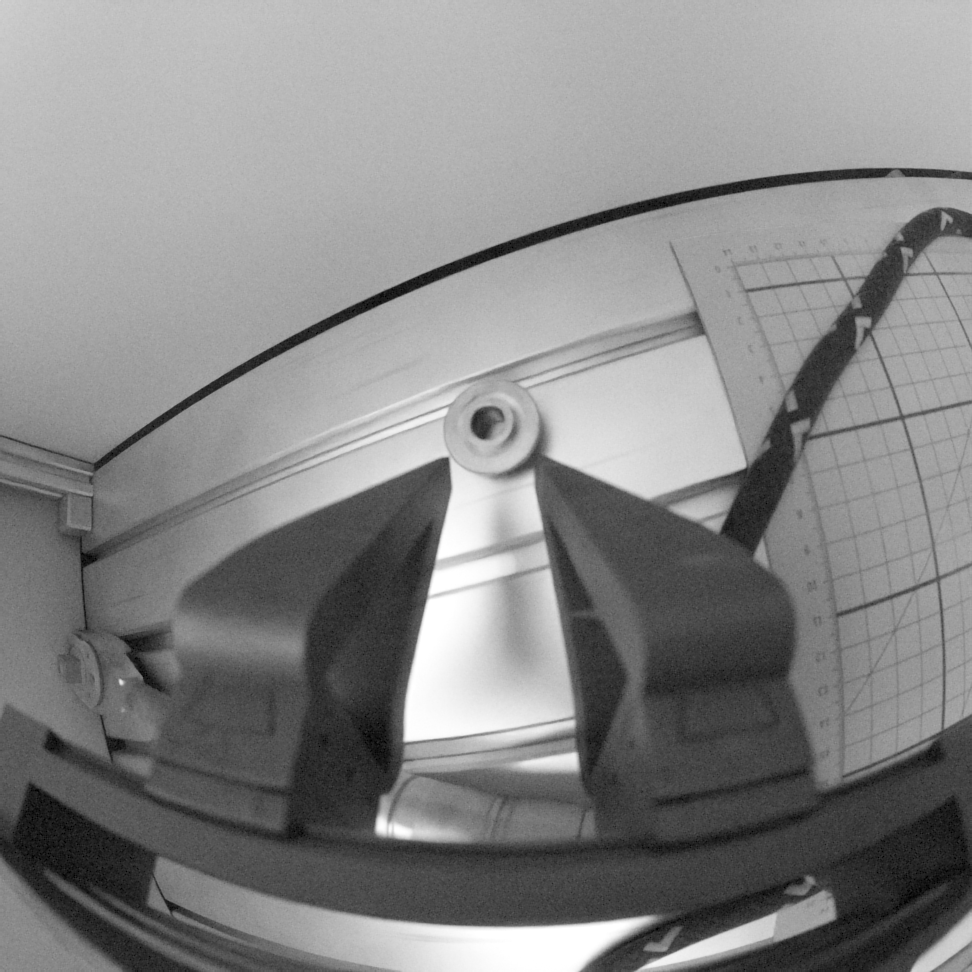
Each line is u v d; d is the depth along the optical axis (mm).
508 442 133
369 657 85
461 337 155
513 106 101
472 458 135
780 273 124
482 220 144
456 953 114
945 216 94
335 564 61
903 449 104
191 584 53
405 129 102
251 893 140
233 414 181
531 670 129
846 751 94
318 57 73
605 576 60
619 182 135
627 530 68
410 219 137
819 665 103
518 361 148
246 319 159
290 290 153
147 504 191
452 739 133
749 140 115
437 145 110
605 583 60
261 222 119
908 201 112
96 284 111
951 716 82
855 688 98
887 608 99
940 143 89
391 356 162
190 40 54
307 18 61
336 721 56
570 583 94
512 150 117
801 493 113
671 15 70
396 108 95
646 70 90
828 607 105
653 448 131
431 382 155
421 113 98
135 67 52
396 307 166
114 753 178
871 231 115
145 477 195
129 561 189
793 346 120
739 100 98
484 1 67
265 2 52
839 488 110
